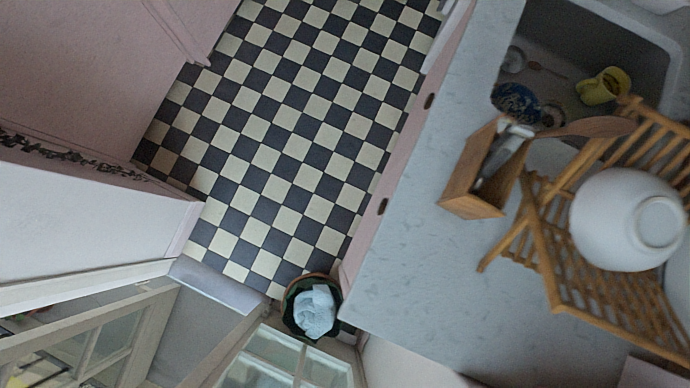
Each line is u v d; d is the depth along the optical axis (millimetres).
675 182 443
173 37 1373
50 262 756
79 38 969
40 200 659
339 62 1624
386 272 617
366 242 910
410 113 1474
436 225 632
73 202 751
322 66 1617
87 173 842
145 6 1156
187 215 1385
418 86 1622
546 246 435
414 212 634
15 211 613
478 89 672
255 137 1559
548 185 496
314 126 1576
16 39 801
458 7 1123
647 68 792
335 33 1644
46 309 1404
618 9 713
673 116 683
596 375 605
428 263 622
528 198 530
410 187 640
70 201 741
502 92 865
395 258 621
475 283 620
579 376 603
